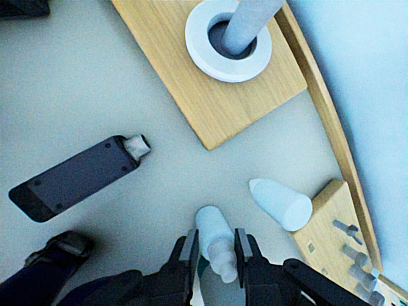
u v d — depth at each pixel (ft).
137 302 0.176
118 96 0.384
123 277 0.183
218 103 0.436
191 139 0.483
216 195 0.529
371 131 0.668
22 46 0.282
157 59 0.357
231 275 0.287
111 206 0.389
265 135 0.598
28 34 0.284
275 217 0.361
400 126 0.549
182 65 0.385
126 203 0.407
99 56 0.355
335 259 0.730
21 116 0.291
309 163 0.706
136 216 0.419
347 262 0.788
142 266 0.429
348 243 0.769
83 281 0.358
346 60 0.575
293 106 0.647
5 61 0.271
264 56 0.421
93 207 0.369
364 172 0.842
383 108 0.567
